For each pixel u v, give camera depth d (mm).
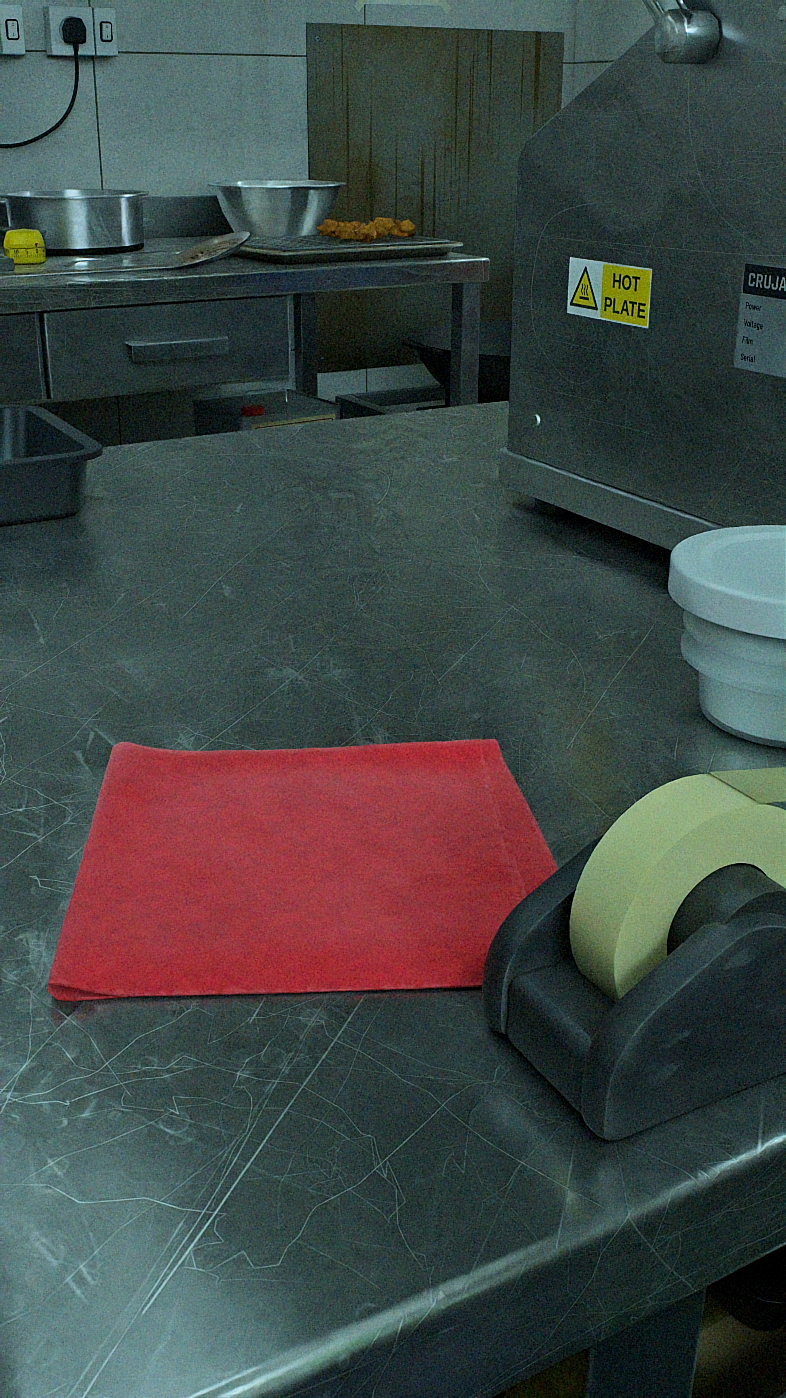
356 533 797
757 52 604
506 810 475
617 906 327
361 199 2969
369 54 2863
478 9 2953
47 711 559
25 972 389
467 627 652
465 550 767
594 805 484
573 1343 310
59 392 2076
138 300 2076
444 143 3022
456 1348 288
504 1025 357
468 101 3015
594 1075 318
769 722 524
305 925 404
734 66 617
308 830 457
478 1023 368
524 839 456
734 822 330
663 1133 327
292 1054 355
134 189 2720
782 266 616
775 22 592
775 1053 339
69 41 2505
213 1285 284
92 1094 340
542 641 634
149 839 451
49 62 2557
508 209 3161
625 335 721
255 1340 271
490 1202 307
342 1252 293
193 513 837
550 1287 297
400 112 2944
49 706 564
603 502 765
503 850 445
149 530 803
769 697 519
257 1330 274
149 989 377
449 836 454
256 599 689
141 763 493
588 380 755
